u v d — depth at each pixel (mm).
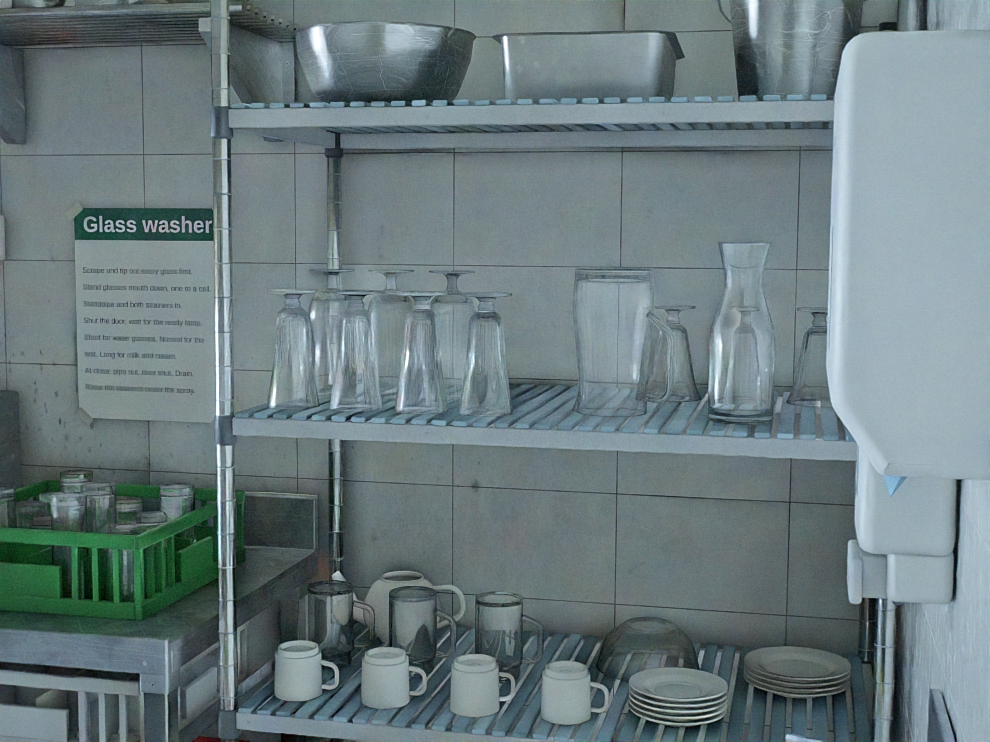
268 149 2507
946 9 1631
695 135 2297
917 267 1037
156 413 2596
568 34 1936
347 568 2553
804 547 2361
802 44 1930
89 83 2573
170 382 2583
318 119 1936
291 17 2473
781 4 1926
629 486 2419
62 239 2616
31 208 2624
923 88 1024
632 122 1840
